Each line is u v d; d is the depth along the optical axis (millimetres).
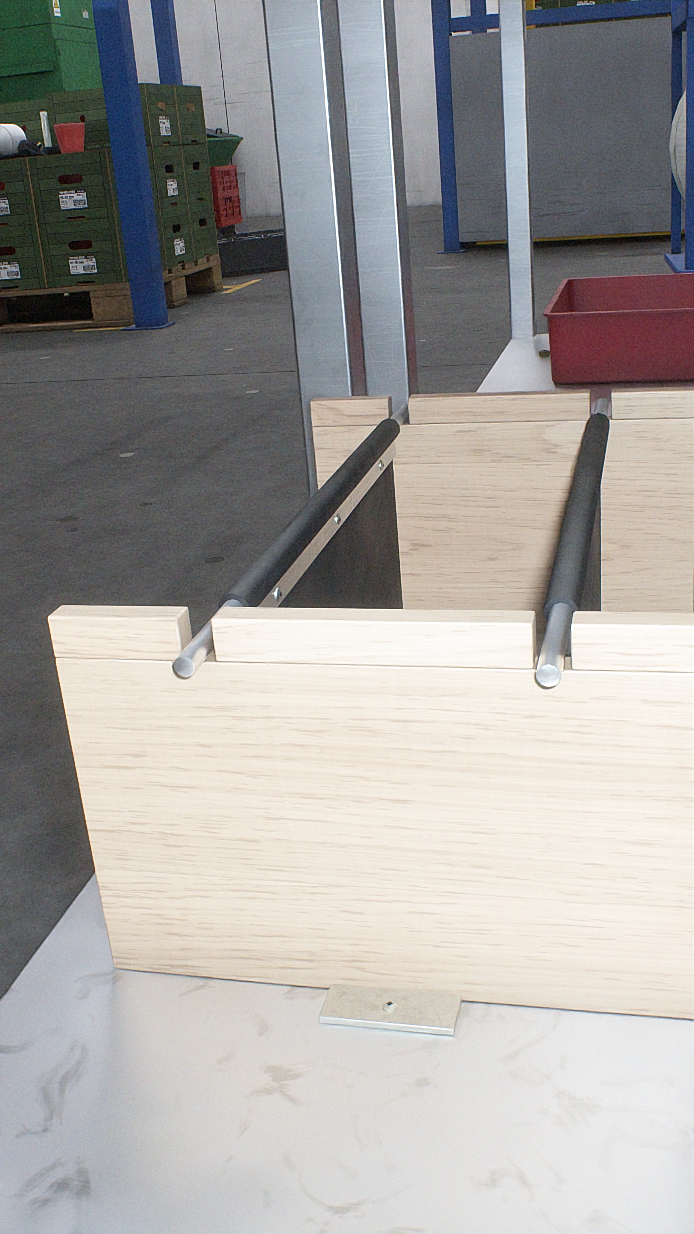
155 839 447
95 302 4225
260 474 2141
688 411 687
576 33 5355
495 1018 433
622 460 706
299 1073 415
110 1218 362
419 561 760
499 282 4563
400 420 715
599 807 399
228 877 446
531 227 2019
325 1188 367
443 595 765
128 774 439
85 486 2164
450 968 439
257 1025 440
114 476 2215
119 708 429
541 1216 350
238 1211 361
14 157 4198
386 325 1019
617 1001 427
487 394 714
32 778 1143
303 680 407
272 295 4749
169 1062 425
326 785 421
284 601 505
